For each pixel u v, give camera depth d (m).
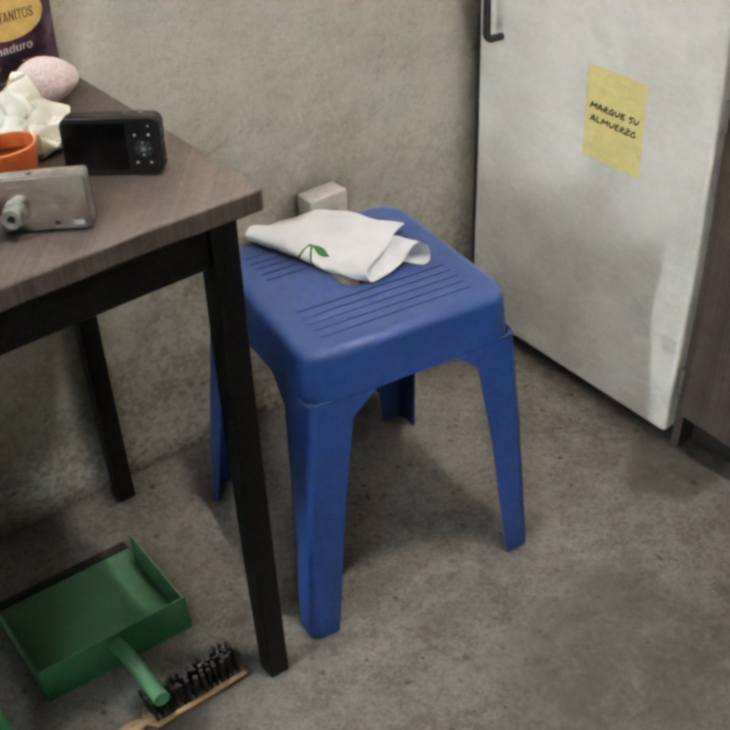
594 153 1.609
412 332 1.265
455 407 1.852
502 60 1.692
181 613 1.426
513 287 1.915
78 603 1.487
